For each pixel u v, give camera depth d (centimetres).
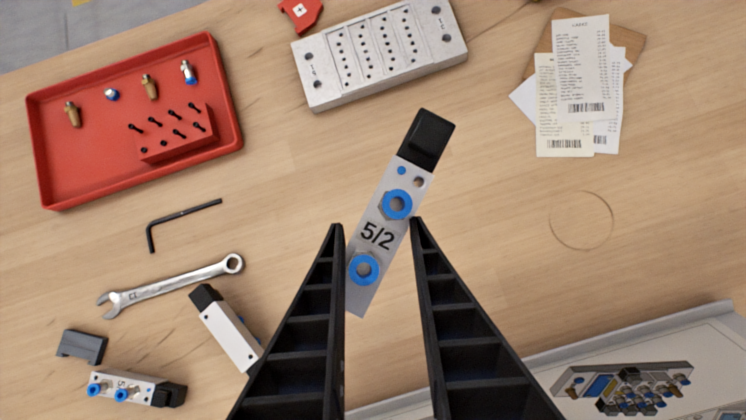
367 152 52.1
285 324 15.9
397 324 48.1
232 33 57.2
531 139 49.9
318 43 53.2
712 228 45.9
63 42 164.7
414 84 52.9
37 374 52.2
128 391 46.4
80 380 51.4
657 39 50.2
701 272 45.3
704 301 44.8
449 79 52.4
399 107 52.6
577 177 48.5
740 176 46.5
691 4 50.4
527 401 14.0
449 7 51.9
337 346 15.1
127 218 54.4
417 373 46.9
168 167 52.6
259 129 54.3
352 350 48.2
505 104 51.0
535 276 47.2
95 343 50.9
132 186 54.5
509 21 52.8
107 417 50.2
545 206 48.4
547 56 50.9
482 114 51.1
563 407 39.1
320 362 15.0
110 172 55.4
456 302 17.7
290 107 54.3
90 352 50.8
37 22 167.7
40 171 55.0
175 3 161.8
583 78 49.6
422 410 44.1
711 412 34.5
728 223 45.8
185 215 53.5
